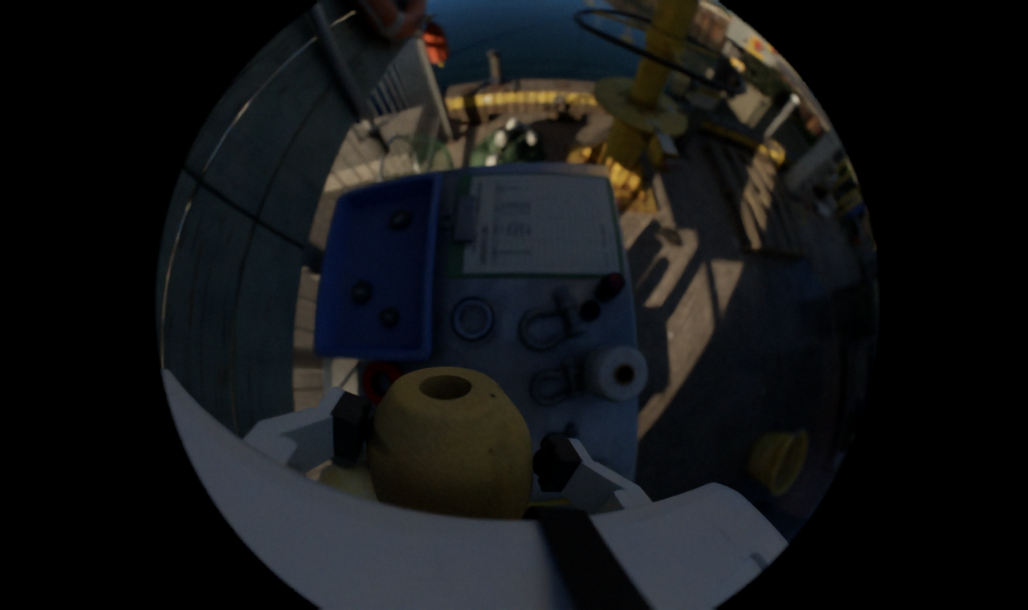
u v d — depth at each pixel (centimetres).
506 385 41.5
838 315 118.6
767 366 118.7
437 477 5.6
